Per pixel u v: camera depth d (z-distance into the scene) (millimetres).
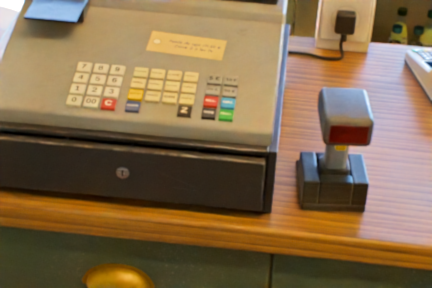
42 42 1584
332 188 1512
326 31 1946
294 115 1763
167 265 1552
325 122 1413
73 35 1598
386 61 1946
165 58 1566
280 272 1539
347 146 1501
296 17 3456
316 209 1530
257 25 1627
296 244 1495
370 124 1410
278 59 1573
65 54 1566
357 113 1421
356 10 1920
